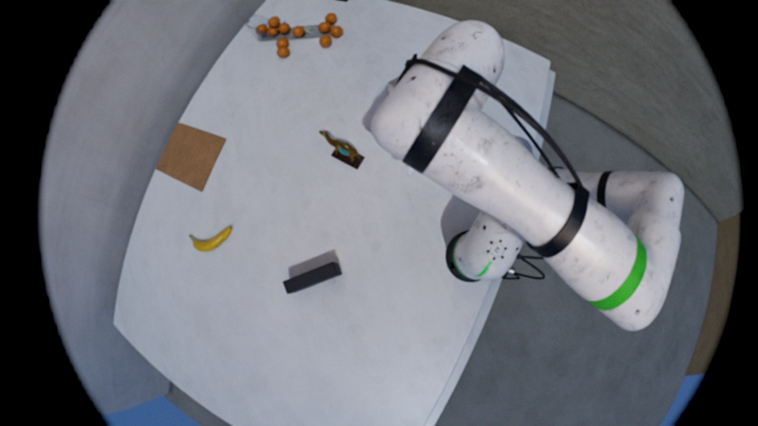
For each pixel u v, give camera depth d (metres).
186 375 0.860
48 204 0.457
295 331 0.902
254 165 0.998
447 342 0.897
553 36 1.476
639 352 1.620
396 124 0.330
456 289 0.926
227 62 1.084
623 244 0.323
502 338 1.683
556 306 1.711
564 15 1.274
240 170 0.995
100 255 0.868
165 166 0.999
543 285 1.736
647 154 1.902
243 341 0.893
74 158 0.596
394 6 1.126
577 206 0.330
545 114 1.036
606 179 0.506
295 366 0.881
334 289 0.927
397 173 0.990
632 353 1.623
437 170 0.346
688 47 0.742
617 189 0.474
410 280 0.932
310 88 1.049
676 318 1.648
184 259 0.940
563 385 1.610
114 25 0.503
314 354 0.890
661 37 0.904
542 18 1.386
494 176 0.329
